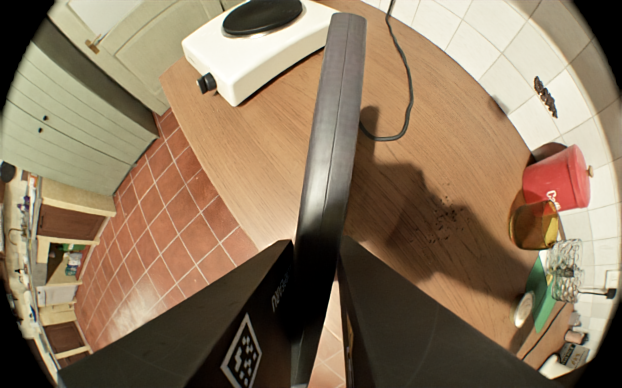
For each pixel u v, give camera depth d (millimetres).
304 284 62
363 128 256
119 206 1231
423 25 282
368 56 293
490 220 230
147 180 1254
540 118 183
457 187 243
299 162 259
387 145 259
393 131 262
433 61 290
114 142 931
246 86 249
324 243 61
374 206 244
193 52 247
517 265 211
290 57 259
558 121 142
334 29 56
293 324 64
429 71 284
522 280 203
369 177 252
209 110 285
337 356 973
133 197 1236
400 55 293
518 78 183
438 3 208
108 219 1205
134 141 1096
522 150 248
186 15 792
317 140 59
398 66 287
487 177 243
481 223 231
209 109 286
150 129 1199
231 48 236
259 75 249
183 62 321
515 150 249
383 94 275
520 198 232
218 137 274
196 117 285
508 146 251
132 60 758
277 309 54
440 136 259
